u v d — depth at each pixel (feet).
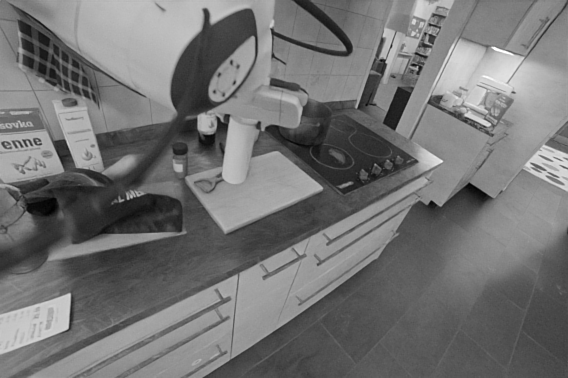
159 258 1.828
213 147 3.068
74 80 1.977
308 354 4.255
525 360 4.811
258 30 0.814
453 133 7.106
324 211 2.581
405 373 4.248
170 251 1.893
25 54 1.756
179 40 0.584
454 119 6.969
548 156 16.225
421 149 4.303
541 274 6.903
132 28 0.589
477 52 7.546
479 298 5.820
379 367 4.266
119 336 1.628
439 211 8.306
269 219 2.354
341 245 3.446
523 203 10.104
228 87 0.769
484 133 6.477
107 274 1.641
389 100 17.412
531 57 7.212
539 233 8.570
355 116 4.809
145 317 1.575
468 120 6.704
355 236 3.608
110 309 1.479
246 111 1.355
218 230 2.143
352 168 3.285
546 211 9.989
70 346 1.294
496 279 6.410
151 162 0.272
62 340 1.299
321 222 2.455
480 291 5.994
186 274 1.782
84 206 0.188
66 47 0.644
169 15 0.579
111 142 2.689
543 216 9.602
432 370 4.356
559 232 8.900
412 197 4.461
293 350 4.264
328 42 3.755
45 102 2.119
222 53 0.639
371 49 4.436
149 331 1.825
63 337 1.311
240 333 3.145
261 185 2.591
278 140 3.458
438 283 5.963
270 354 4.144
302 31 3.363
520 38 5.892
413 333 4.867
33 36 1.783
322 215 2.531
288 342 4.358
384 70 20.569
